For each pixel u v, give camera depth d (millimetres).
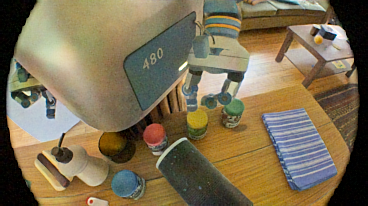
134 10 178
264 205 339
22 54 146
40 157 371
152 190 370
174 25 247
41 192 354
